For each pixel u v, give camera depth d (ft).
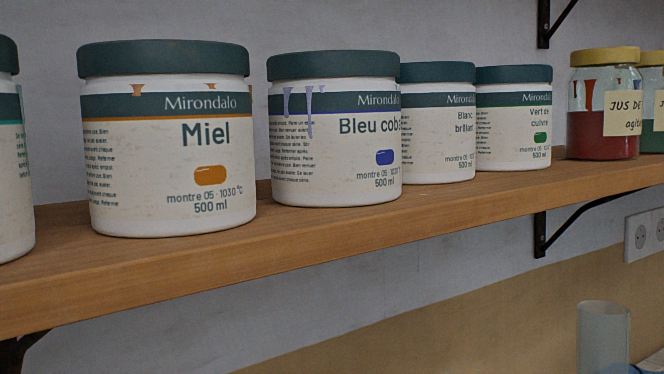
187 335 1.724
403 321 2.307
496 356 2.723
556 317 3.032
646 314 3.703
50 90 1.441
